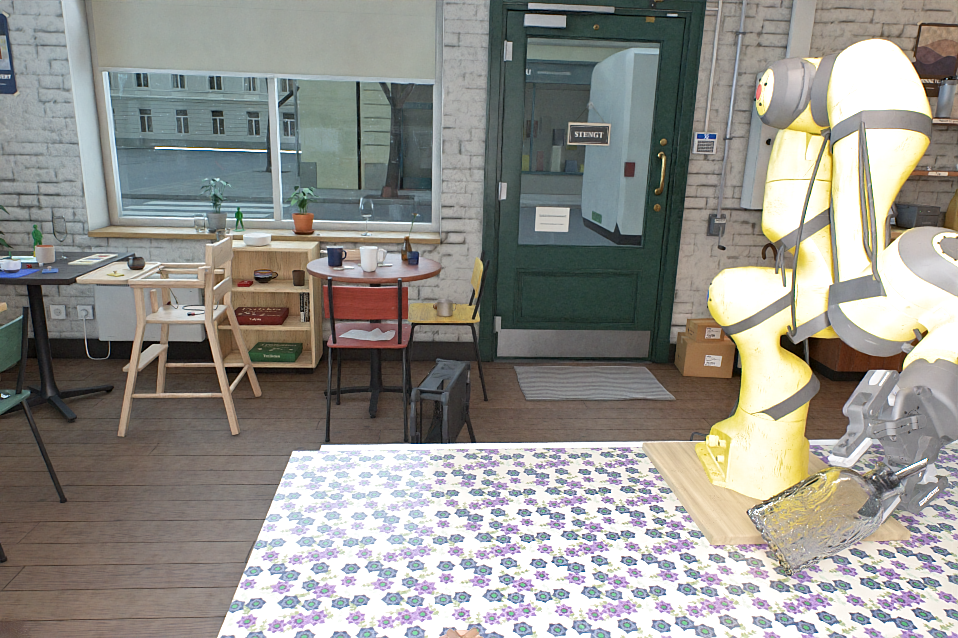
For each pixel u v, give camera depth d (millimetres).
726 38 3909
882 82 821
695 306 4332
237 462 2888
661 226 4177
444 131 3938
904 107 800
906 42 3985
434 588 902
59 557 2211
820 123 932
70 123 3788
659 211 4151
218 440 3089
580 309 4288
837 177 866
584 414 3516
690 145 4030
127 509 2504
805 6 3843
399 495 1135
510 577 930
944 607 896
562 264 4198
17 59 3688
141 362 3156
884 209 857
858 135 809
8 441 3015
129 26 3895
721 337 4142
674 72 3940
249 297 4080
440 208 4232
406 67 4056
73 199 3898
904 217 4028
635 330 4346
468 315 3639
